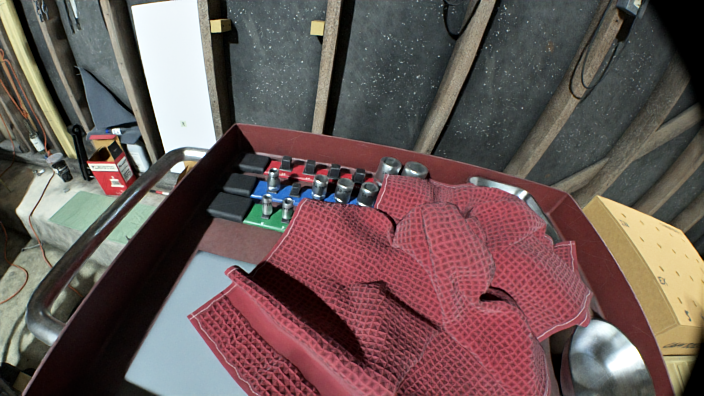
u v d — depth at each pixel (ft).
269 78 2.768
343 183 0.964
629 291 0.550
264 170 1.123
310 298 0.706
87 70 3.103
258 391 0.486
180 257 0.802
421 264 0.661
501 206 0.699
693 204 1.725
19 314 2.930
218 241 0.857
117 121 3.416
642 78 1.353
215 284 0.737
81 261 0.689
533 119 2.225
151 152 3.747
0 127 4.526
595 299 0.689
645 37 1.083
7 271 3.412
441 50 2.081
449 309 0.595
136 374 0.540
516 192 0.997
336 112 2.896
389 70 2.383
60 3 2.335
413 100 2.548
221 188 1.011
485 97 2.262
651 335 0.421
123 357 0.567
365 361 0.498
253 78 2.807
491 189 0.789
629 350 0.440
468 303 0.604
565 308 0.519
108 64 2.988
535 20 1.559
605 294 0.651
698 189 1.594
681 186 1.748
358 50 2.316
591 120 1.938
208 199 1.009
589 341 0.529
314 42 2.361
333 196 1.021
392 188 0.874
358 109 2.798
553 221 1.004
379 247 0.775
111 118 3.394
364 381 0.458
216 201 0.944
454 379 0.543
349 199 1.012
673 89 1.094
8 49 2.664
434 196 0.867
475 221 0.699
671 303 0.435
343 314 0.645
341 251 0.779
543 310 0.569
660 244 0.644
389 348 0.523
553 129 2.002
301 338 0.530
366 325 0.585
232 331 0.630
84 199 3.898
